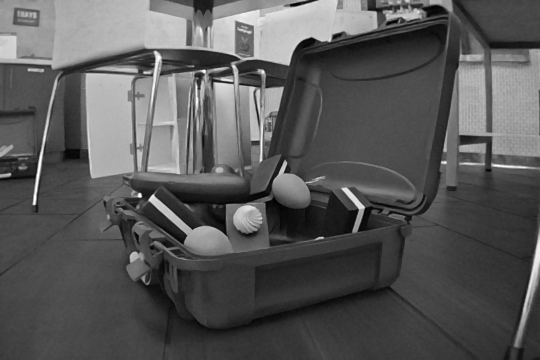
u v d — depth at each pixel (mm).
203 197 647
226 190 648
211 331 459
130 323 470
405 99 716
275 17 1847
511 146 2713
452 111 1513
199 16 1392
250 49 6356
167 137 2526
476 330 425
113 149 2181
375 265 550
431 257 719
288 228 845
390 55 761
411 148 683
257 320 490
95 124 2078
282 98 958
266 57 1848
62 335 423
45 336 415
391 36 711
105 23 987
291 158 967
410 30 664
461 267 652
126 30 957
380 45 763
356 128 816
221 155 2039
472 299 515
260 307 468
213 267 424
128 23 953
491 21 1797
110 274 642
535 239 340
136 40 944
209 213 702
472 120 2876
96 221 1042
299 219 810
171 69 1393
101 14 990
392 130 730
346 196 596
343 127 851
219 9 1611
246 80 1746
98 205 1281
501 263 655
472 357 370
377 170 739
